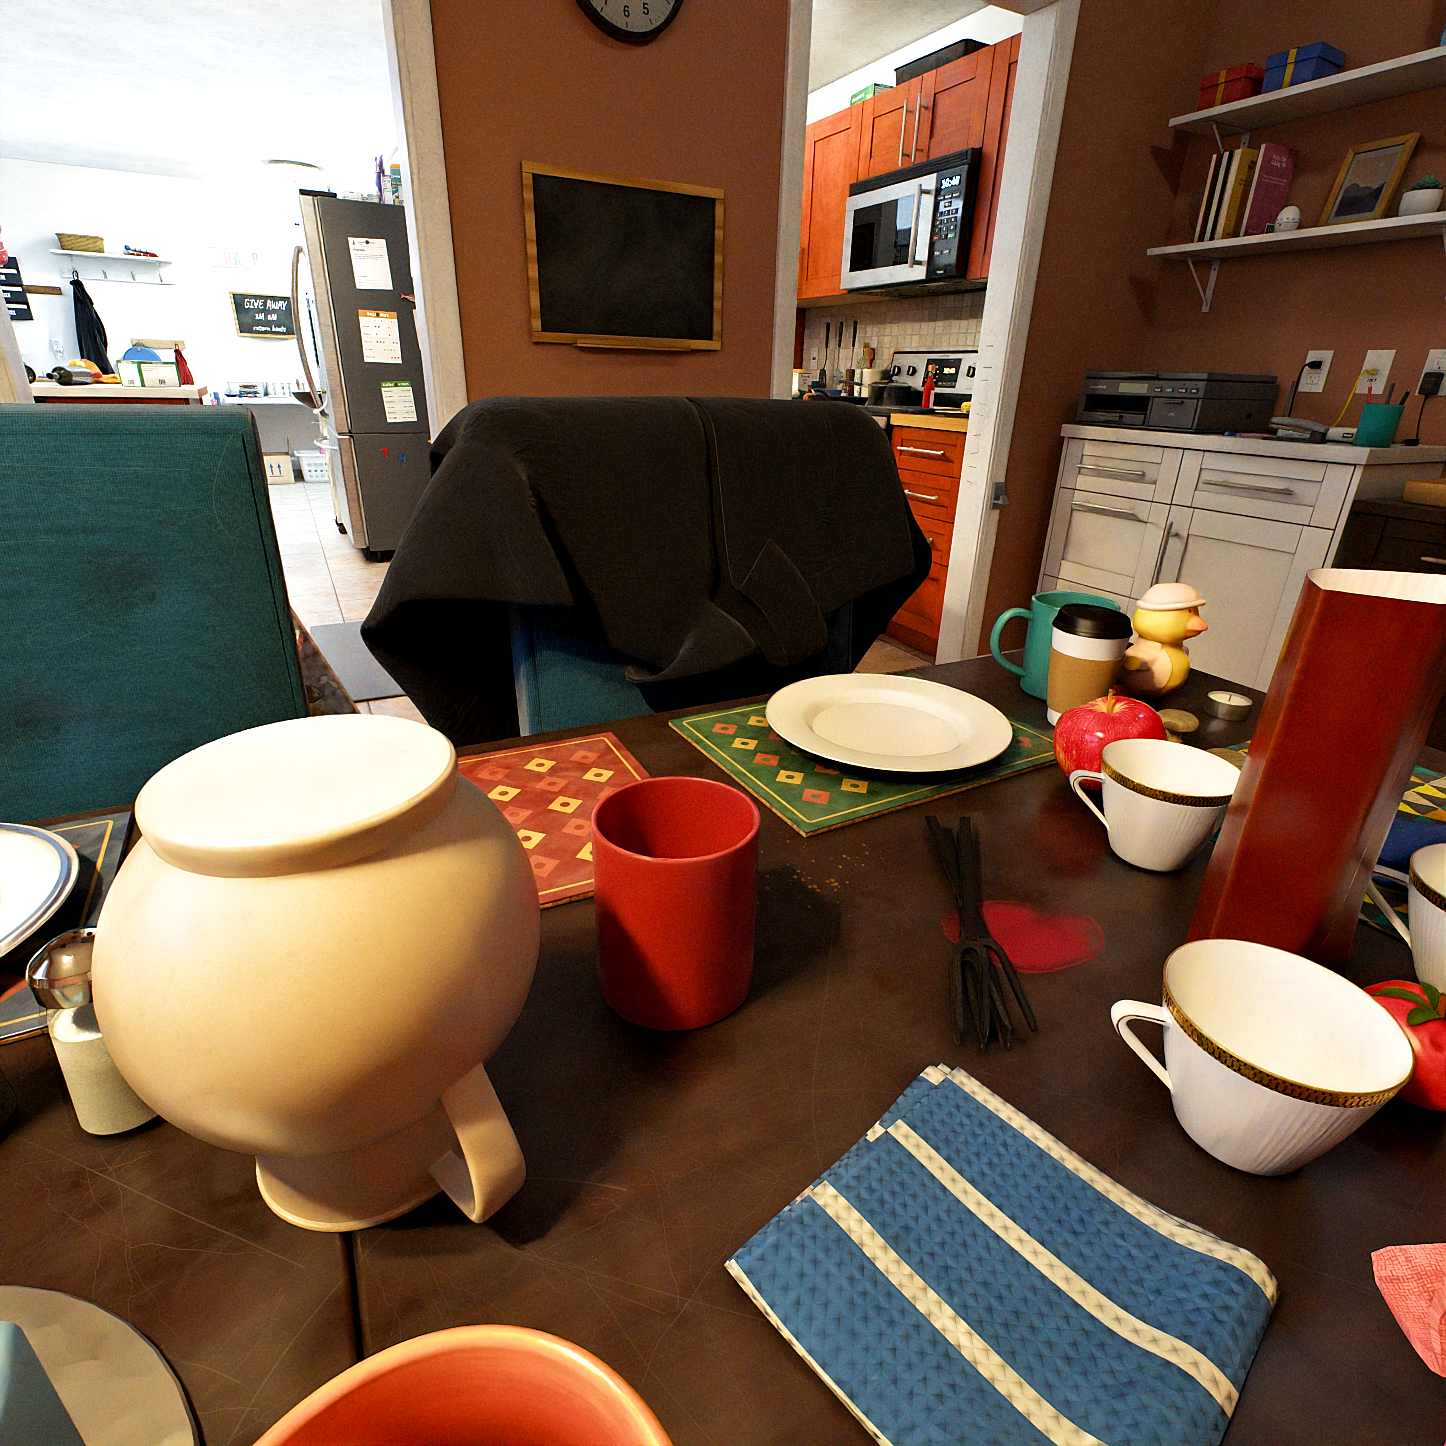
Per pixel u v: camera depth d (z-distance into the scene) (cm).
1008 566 292.8
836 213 367.7
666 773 63.2
